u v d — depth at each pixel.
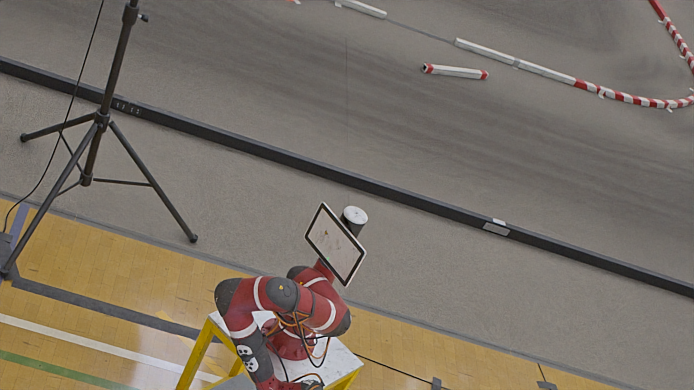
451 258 5.500
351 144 6.001
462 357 4.939
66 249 4.568
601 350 5.348
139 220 4.870
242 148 5.559
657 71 8.407
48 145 5.052
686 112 7.992
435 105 6.698
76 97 5.425
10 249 4.448
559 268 5.781
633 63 8.360
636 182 6.855
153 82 5.777
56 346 4.139
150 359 4.257
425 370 4.781
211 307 4.608
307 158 5.596
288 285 2.783
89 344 4.205
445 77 7.041
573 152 6.866
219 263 4.844
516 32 8.019
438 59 7.208
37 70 5.350
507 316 5.290
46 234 4.595
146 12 6.322
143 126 5.437
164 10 6.415
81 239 4.648
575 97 7.510
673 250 6.359
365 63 6.798
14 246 4.471
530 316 5.357
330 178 5.646
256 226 5.137
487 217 5.771
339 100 6.328
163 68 5.919
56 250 4.542
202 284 4.699
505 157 6.505
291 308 2.806
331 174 5.625
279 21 6.824
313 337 3.185
